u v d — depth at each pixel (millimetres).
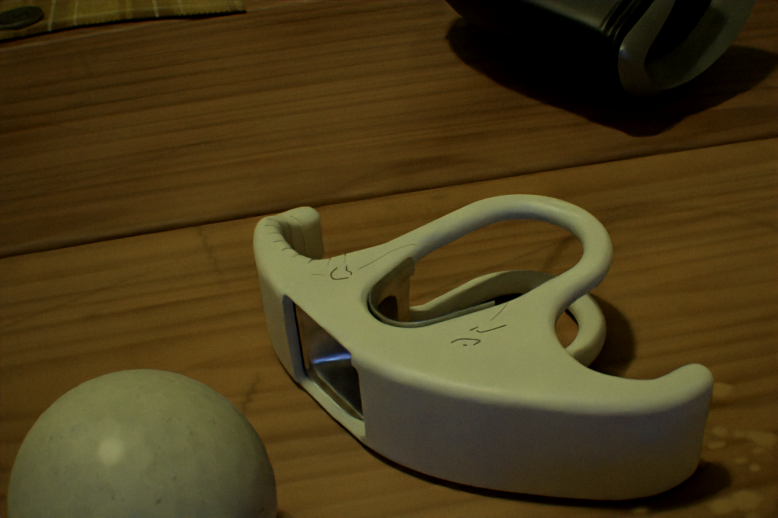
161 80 329
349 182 266
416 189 265
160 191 268
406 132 288
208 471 135
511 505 172
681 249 233
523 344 169
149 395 140
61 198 268
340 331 175
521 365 165
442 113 296
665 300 217
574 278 184
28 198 269
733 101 294
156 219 256
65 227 256
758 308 213
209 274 235
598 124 286
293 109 304
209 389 150
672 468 166
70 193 270
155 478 131
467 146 279
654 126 283
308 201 260
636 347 205
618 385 159
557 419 159
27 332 220
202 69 334
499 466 169
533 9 277
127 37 364
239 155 282
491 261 233
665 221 243
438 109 299
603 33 265
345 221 251
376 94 309
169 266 239
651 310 215
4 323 223
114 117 308
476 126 288
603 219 245
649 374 198
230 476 138
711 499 170
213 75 329
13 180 279
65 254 245
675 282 223
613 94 288
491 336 171
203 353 211
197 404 142
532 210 206
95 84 330
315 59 335
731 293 218
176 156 284
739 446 180
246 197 263
